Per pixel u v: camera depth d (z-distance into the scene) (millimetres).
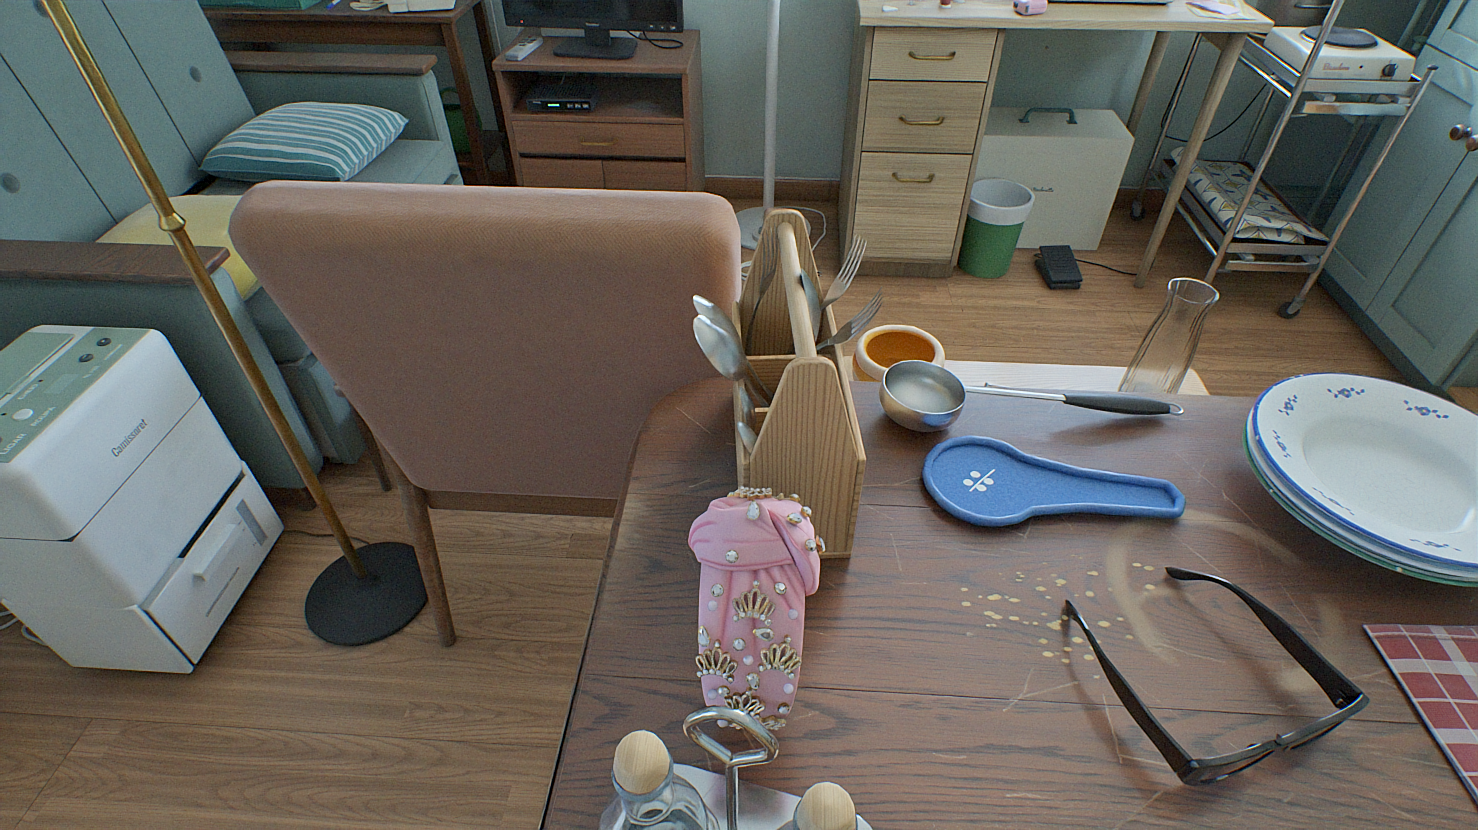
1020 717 535
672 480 701
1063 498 677
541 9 2120
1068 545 646
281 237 749
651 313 796
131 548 1204
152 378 1231
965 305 2235
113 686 1360
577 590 1508
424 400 958
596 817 486
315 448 1586
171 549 1285
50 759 1265
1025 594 610
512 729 1301
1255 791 498
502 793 1224
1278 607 601
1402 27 2249
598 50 2155
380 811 1204
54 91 1507
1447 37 1823
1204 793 497
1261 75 1910
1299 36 1887
